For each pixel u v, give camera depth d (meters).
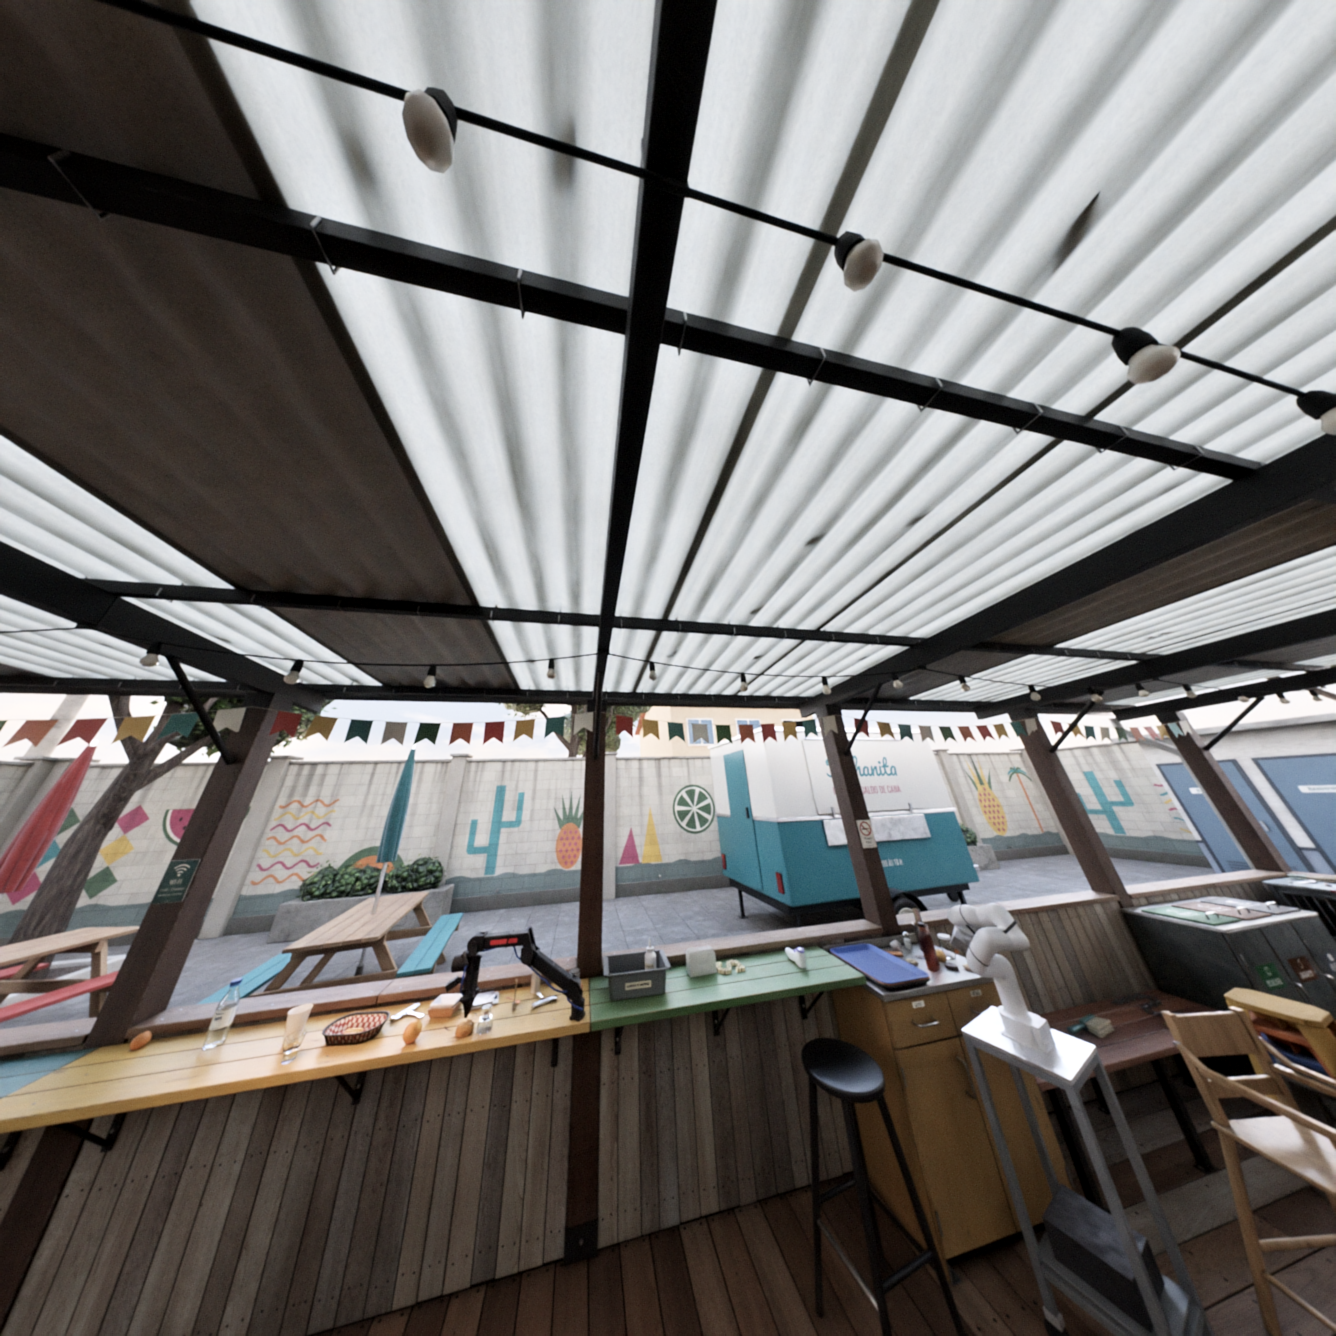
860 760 4.883
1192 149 0.562
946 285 0.682
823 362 0.735
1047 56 0.487
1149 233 0.628
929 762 5.221
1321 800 4.881
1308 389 0.912
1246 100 0.521
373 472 1.004
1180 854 7.354
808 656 2.415
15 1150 1.253
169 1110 1.353
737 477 1.077
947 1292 1.126
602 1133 1.562
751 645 2.142
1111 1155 1.717
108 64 0.453
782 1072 1.778
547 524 1.222
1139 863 7.627
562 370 0.778
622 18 0.451
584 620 1.692
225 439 0.896
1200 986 2.190
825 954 1.920
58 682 2.108
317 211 0.577
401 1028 1.417
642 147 0.463
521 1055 1.611
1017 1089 1.477
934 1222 1.351
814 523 1.264
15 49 0.452
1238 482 1.057
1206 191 0.583
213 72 0.456
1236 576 1.681
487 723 2.153
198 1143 1.337
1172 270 0.683
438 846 6.185
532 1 0.430
